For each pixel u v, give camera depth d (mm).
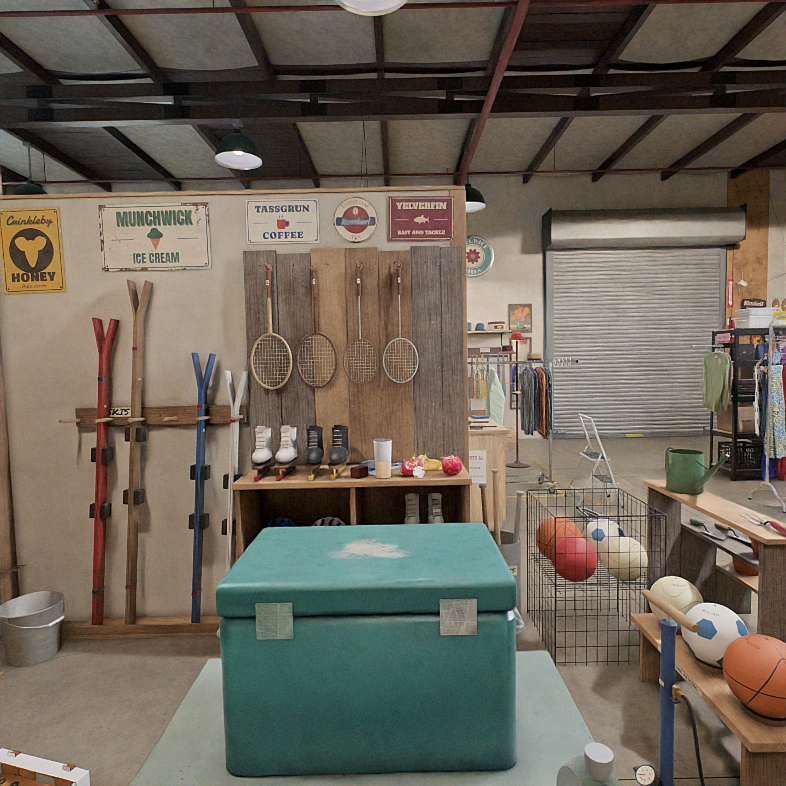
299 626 839
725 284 9078
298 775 859
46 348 2851
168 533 2922
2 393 2842
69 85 5582
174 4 4521
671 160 8485
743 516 2141
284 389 2848
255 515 2748
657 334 9169
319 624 841
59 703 2227
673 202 9080
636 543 2472
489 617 844
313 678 845
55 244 2809
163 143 7372
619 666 2407
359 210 2803
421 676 846
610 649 2549
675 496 2538
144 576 2937
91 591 2942
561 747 908
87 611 2950
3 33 4938
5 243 2808
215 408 2845
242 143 5498
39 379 2862
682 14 4819
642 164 8597
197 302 2837
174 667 2476
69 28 4849
